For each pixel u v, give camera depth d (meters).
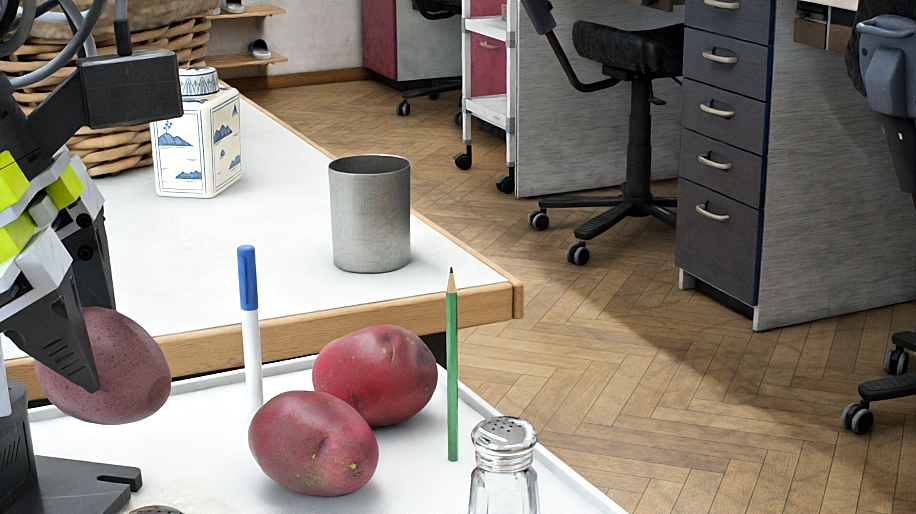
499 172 4.995
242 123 1.907
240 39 6.526
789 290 3.407
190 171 1.511
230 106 1.546
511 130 4.634
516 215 4.446
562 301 3.645
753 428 2.863
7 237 0.565
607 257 4.010
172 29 1.645
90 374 0.611
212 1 1.720
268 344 1.144
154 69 0.606
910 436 2.806
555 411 2.963
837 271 3.459
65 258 0.595
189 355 1.116
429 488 0.851
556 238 4.197
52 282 0.564
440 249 1.330
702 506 2.536
